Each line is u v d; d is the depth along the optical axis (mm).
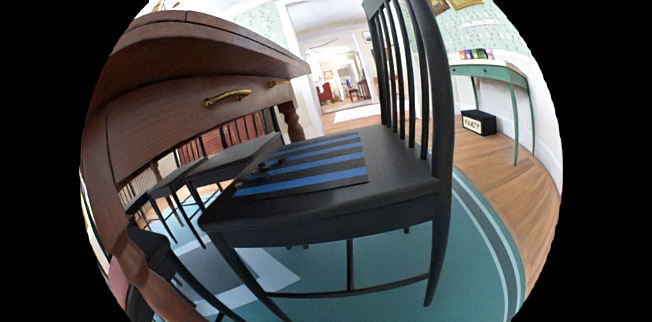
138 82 101
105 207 54
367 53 4540
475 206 668
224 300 570
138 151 124
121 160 94
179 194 2232
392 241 708
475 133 1437
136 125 118
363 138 476
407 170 268
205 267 779
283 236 289
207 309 508
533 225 270
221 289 632
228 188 405
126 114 96
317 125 2612
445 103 180
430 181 225
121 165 93
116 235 64
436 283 321
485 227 529
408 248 643
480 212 618
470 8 552
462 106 2108
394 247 675
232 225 270
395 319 389
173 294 122
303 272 684
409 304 421
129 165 108
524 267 161
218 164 707
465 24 962
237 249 897
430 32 146
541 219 208
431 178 228
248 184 388
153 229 1329
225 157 803
